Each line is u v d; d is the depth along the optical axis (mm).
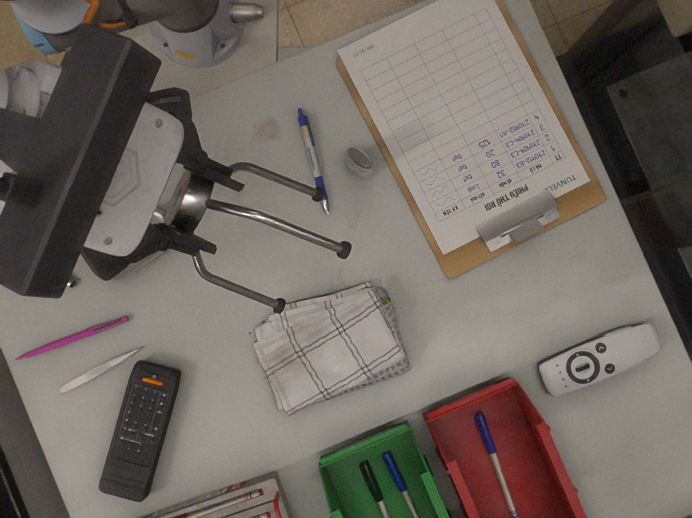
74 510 831
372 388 835
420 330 837
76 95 292
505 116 842
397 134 842
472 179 839
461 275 839
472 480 826
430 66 845
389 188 844
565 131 842
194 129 461
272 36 923
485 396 788
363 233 842
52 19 697
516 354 836
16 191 279
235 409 835
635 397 833
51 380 837
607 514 828
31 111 357
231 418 834
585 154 844
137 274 841
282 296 839
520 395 797
